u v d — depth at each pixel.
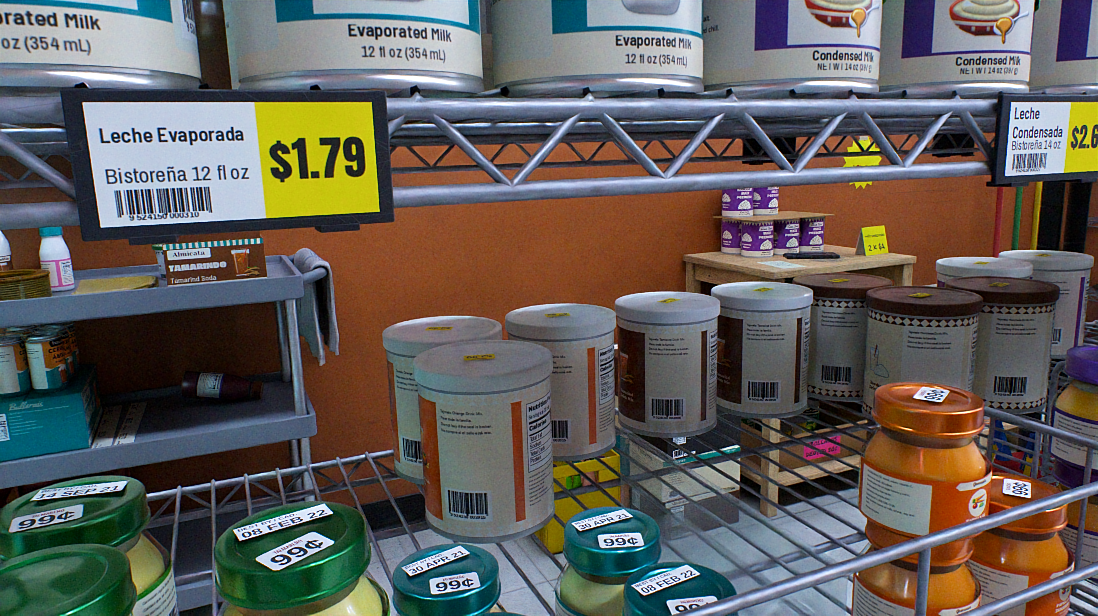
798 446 2.405
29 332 1.675
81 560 0.244
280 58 0.206
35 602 0.221
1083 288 0.891
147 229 0.173
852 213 2.856
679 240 2.561
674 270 2.573
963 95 0.302
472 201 0.208
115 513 0.278
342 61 0.203
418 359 0.530
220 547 0.250
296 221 0.186
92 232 0.169
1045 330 0.713
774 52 0.270
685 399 0.683
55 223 0.169
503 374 0.490
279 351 2.045
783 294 0.731
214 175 0.176
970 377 0.685
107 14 0.183
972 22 0.299
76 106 0.164
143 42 0.191
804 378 0.741
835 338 0.764
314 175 0.185
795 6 0.266
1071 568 0.404
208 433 1.630
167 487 2.028
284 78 0.207
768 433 2.259
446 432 0.502
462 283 2.271
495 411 0.494
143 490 0.297
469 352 0.549
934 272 3.091
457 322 0.650
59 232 1.663
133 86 0.189
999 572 0.404
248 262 1.654
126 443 1.576
